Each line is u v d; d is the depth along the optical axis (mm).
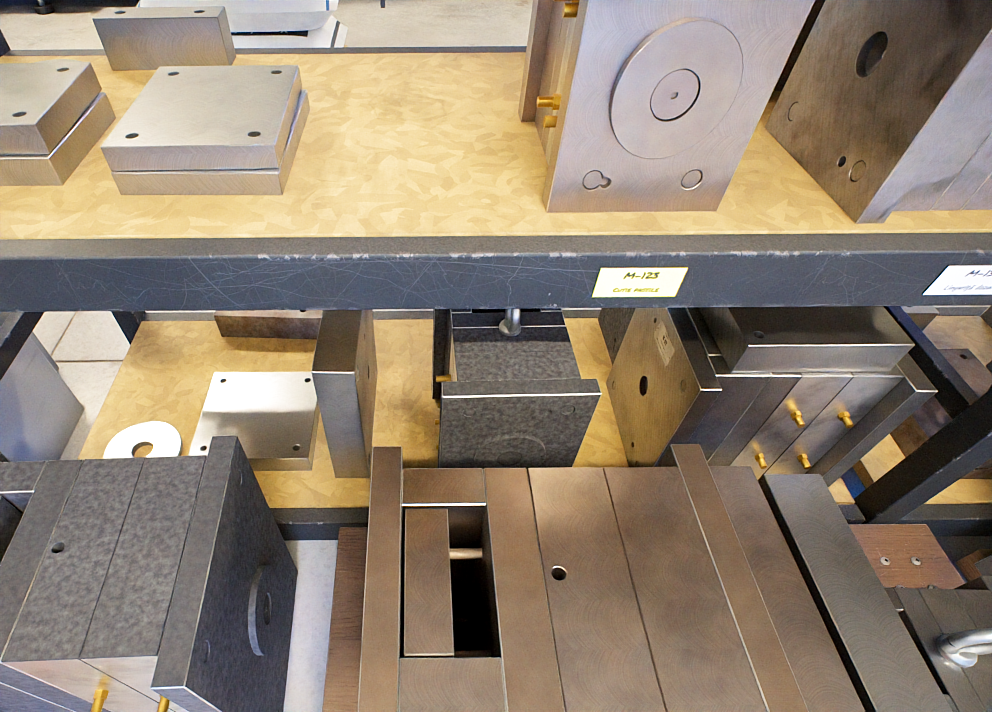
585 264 459
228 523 519
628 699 352
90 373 1163
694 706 349
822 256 454
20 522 494
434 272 465
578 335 1082
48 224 480
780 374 672
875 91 451
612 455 900
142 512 499
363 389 779
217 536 488
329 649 660
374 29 2547
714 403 714
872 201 457
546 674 362
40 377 967
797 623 431
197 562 469
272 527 686
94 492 513
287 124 532
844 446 765
